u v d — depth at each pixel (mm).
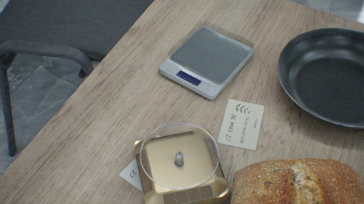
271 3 896
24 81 1795
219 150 681
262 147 684
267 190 537
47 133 703
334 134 698
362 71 774
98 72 783
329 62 788
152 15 876
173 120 717
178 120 717
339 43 794
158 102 740
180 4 896
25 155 678
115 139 695
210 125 710
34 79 1801
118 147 686
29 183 649
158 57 805
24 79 1802
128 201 630
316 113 717
